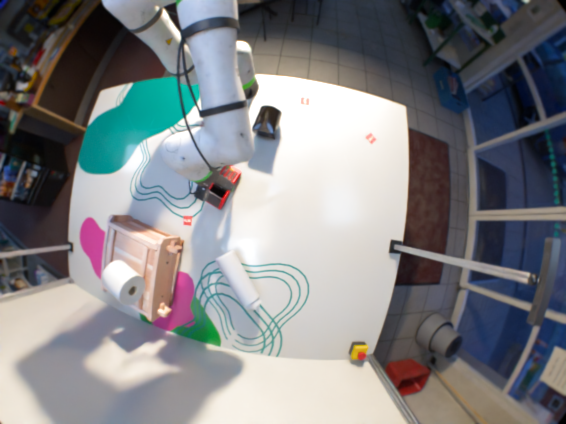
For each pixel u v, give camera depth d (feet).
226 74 0.975
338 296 2.372
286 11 5.015
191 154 1.236
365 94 2.457
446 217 4.760
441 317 4.319
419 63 4.955
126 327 2.031
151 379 1.345
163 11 0.820
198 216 2.404
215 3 0.646
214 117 1.098
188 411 1.115
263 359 2.244
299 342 2.352
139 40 5.013
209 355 2.098
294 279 2.381
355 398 1.525
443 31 4.171
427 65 4.956
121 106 2.463
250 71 1.983
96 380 0.939
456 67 4.411
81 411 0.509
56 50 2.101
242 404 1.385
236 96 1.078
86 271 2.375
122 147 2.438
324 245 2.393
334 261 2.387
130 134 2.444
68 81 3.426
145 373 1.391
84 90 4.376
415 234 4.747
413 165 4.806
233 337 2.354
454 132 4.868
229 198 2.411
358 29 4.990
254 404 1.412
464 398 2.388
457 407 2.368
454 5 2.212
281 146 2.430
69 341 1.165
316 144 2.431
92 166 2.432
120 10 0.544
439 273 4.708
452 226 4.769
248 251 2.391
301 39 4.957
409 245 4.738
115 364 1.295
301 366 2.168
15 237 4.746
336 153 2.428
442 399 2.965
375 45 4.965
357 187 2.414
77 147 4.868
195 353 2.058
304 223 2.401
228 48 0.886
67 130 4.333
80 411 0.502
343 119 2.443
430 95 4.907
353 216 2.403
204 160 1.184
